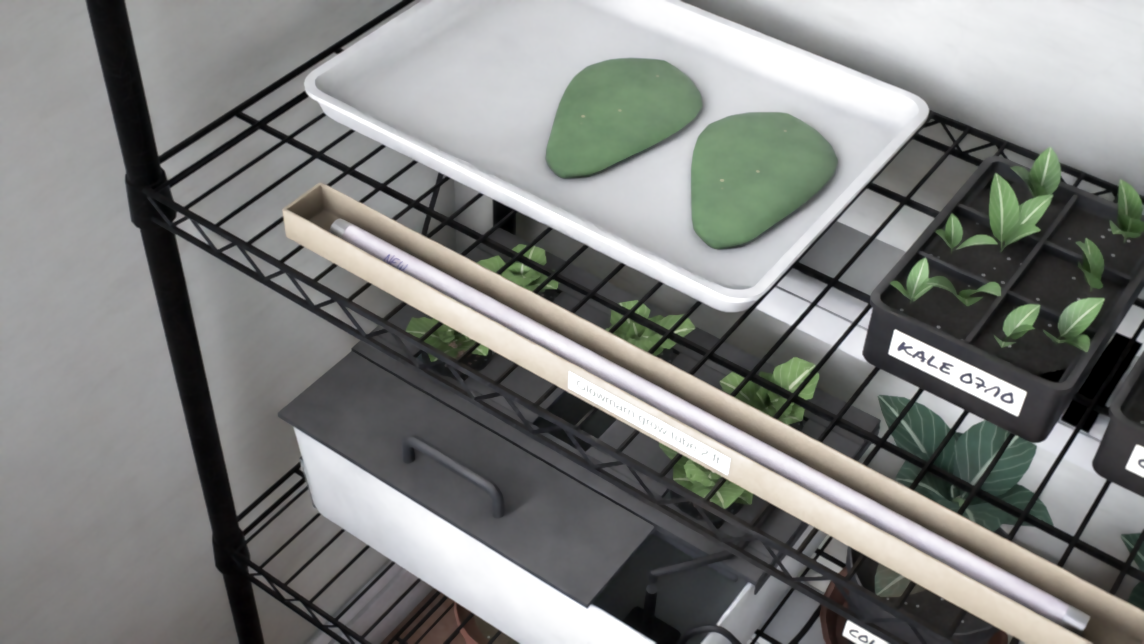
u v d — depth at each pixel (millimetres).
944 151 1168
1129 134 1090
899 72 1183
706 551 1195
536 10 1237
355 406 1299
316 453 1303
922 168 1224
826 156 1086
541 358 915
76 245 1176
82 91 1110
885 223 1052
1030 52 1101
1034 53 1099
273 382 1500
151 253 1105
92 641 1432
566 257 1582
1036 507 1135
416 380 1325
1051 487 1343
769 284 955
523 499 1228
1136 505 1293
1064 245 968
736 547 868
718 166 1070
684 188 1067
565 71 1172
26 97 1067
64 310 1197
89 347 1242
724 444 873
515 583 1217
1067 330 892
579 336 941
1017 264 952
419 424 1286
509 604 1251
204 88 1222
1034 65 1105
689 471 1216
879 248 1087
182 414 1394
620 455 884
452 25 1215
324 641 1830
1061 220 977
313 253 1459
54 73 1079
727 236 1015
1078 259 949
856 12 1175
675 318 1342
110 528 1377
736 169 1067
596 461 1262
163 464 1403
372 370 1333
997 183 951
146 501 1406
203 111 1233
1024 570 815
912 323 896
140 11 1124
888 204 1269
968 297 915
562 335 934
